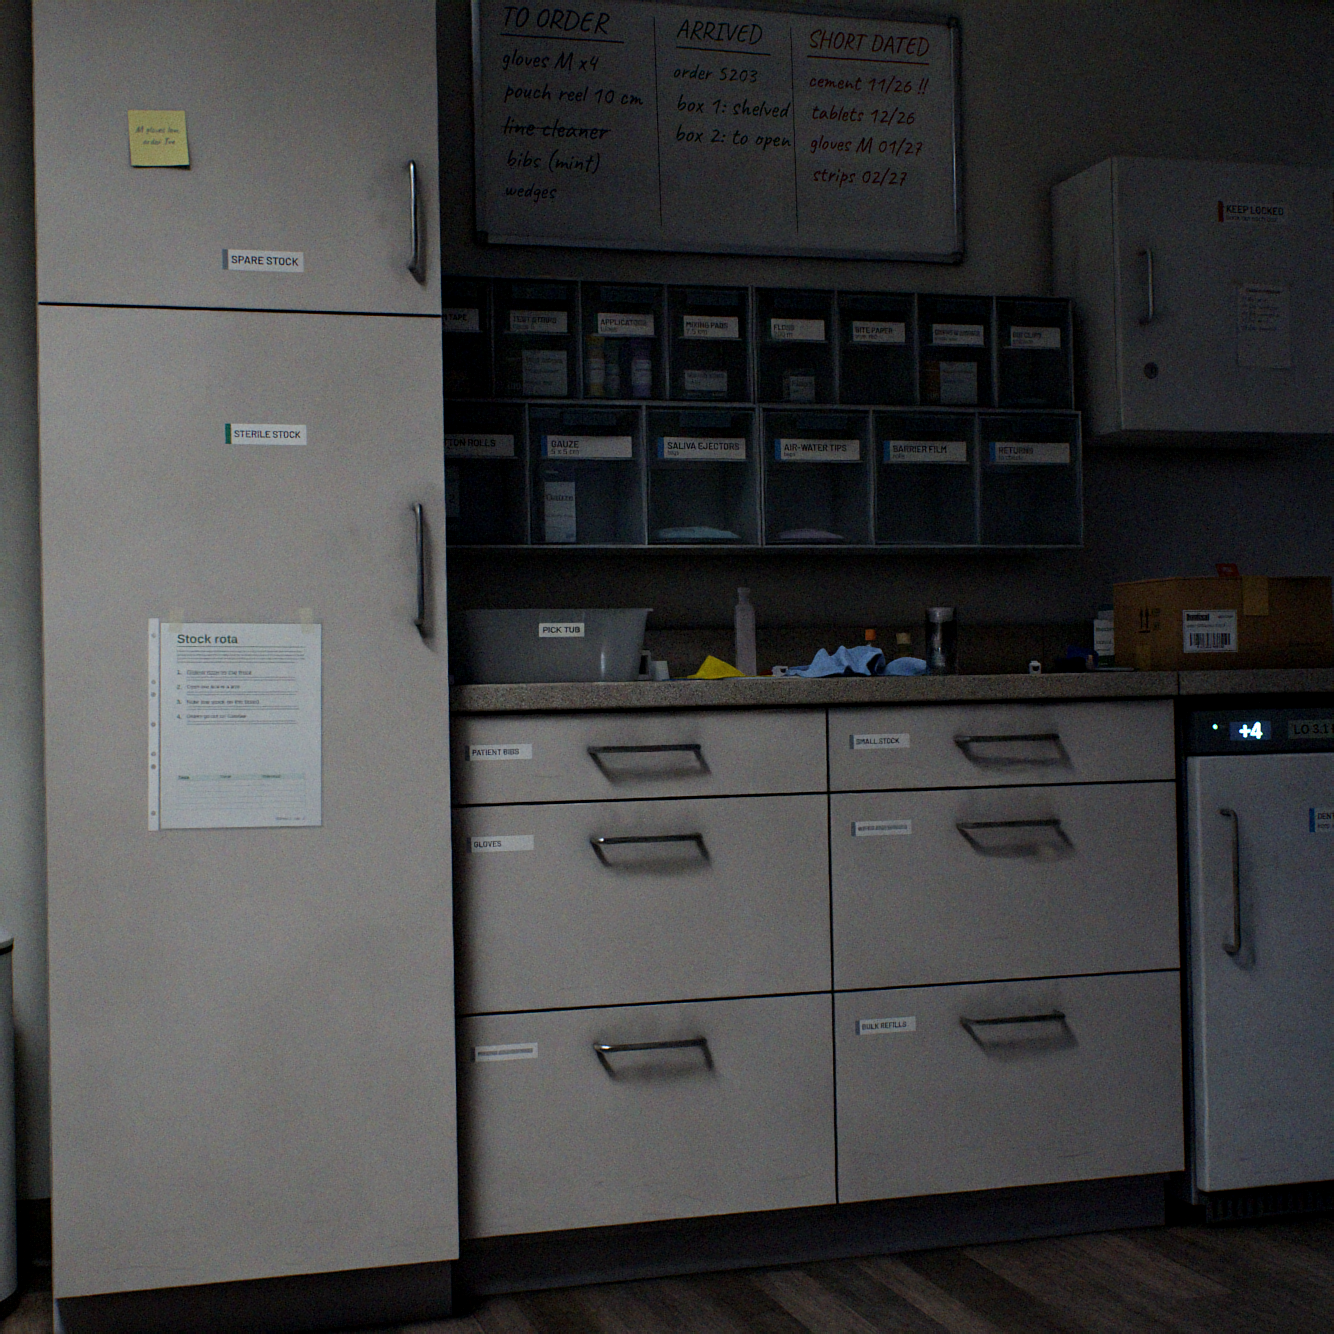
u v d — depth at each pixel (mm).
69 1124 2802
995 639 3812
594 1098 3105
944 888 3271
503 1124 3066
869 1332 2908
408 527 2946
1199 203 3689
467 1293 3117
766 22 3717
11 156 3358
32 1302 3134
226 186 2883
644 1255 3195
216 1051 2858
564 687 3088
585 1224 3098
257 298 2892
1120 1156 3349
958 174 3813
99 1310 2885
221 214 2880
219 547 2871
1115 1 3927
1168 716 3388
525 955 3079
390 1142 2923
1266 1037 3423
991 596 3833
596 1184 3104
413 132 2958
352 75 2935
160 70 2860
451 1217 2946
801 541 3529
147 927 2835
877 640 3746
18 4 3365
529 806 3085
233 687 2871
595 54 3627
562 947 3096
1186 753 3441
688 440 3475
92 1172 2809
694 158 3675
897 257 3776
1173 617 3450
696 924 3155
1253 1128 3413
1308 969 3448
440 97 3558
